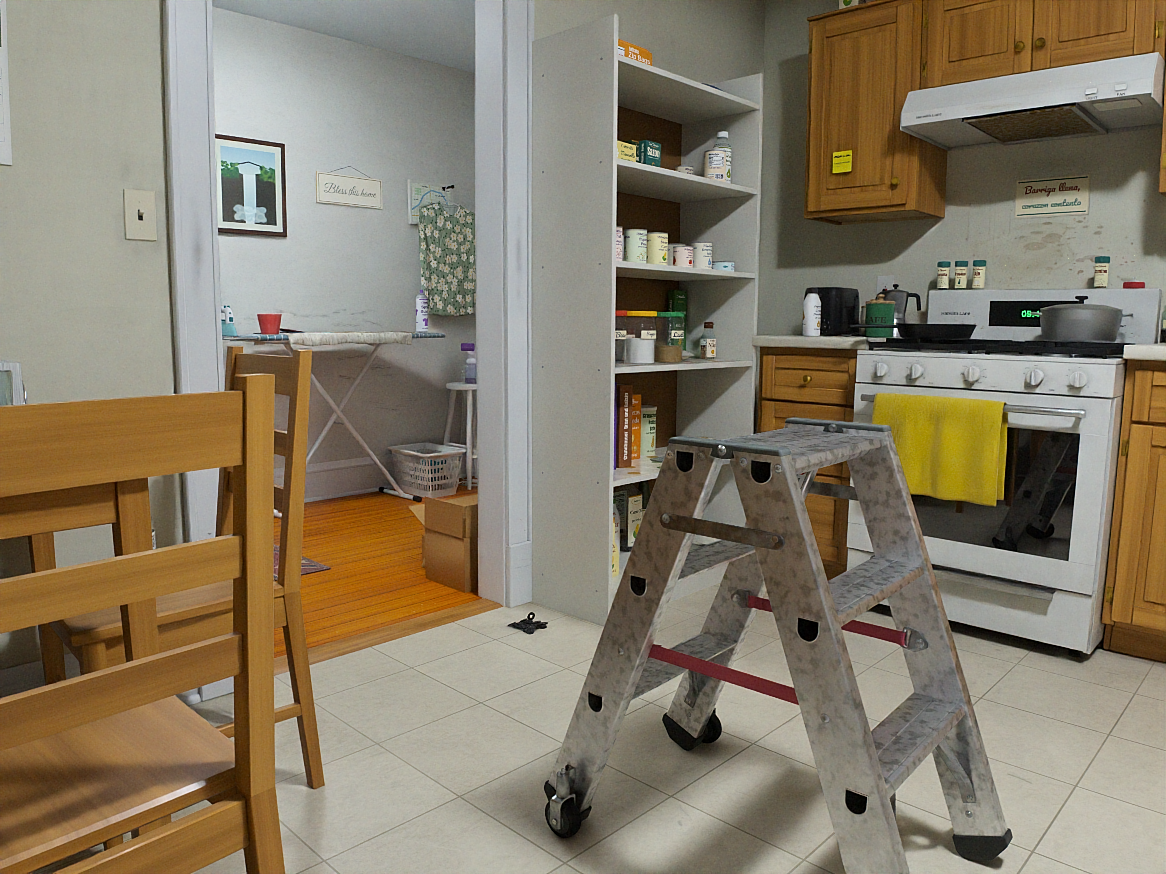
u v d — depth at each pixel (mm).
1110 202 2749
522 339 2746
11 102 1672
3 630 688
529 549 2851
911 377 2559
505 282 2678
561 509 2734
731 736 1937
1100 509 2240
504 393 2732
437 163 4842
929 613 1478
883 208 3019
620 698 1464
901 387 2607
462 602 2870
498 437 2767
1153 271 2682
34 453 682
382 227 4625
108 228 1838
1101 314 2483
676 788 1715
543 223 2667
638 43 3027
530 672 2295
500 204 2653
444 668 2316
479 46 2653
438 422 5040
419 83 4695
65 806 843
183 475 2004
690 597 2940
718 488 3244
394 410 4807
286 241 4231
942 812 1617
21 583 693
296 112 4192
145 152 1876
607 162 2456
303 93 4207
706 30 3305
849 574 1422
